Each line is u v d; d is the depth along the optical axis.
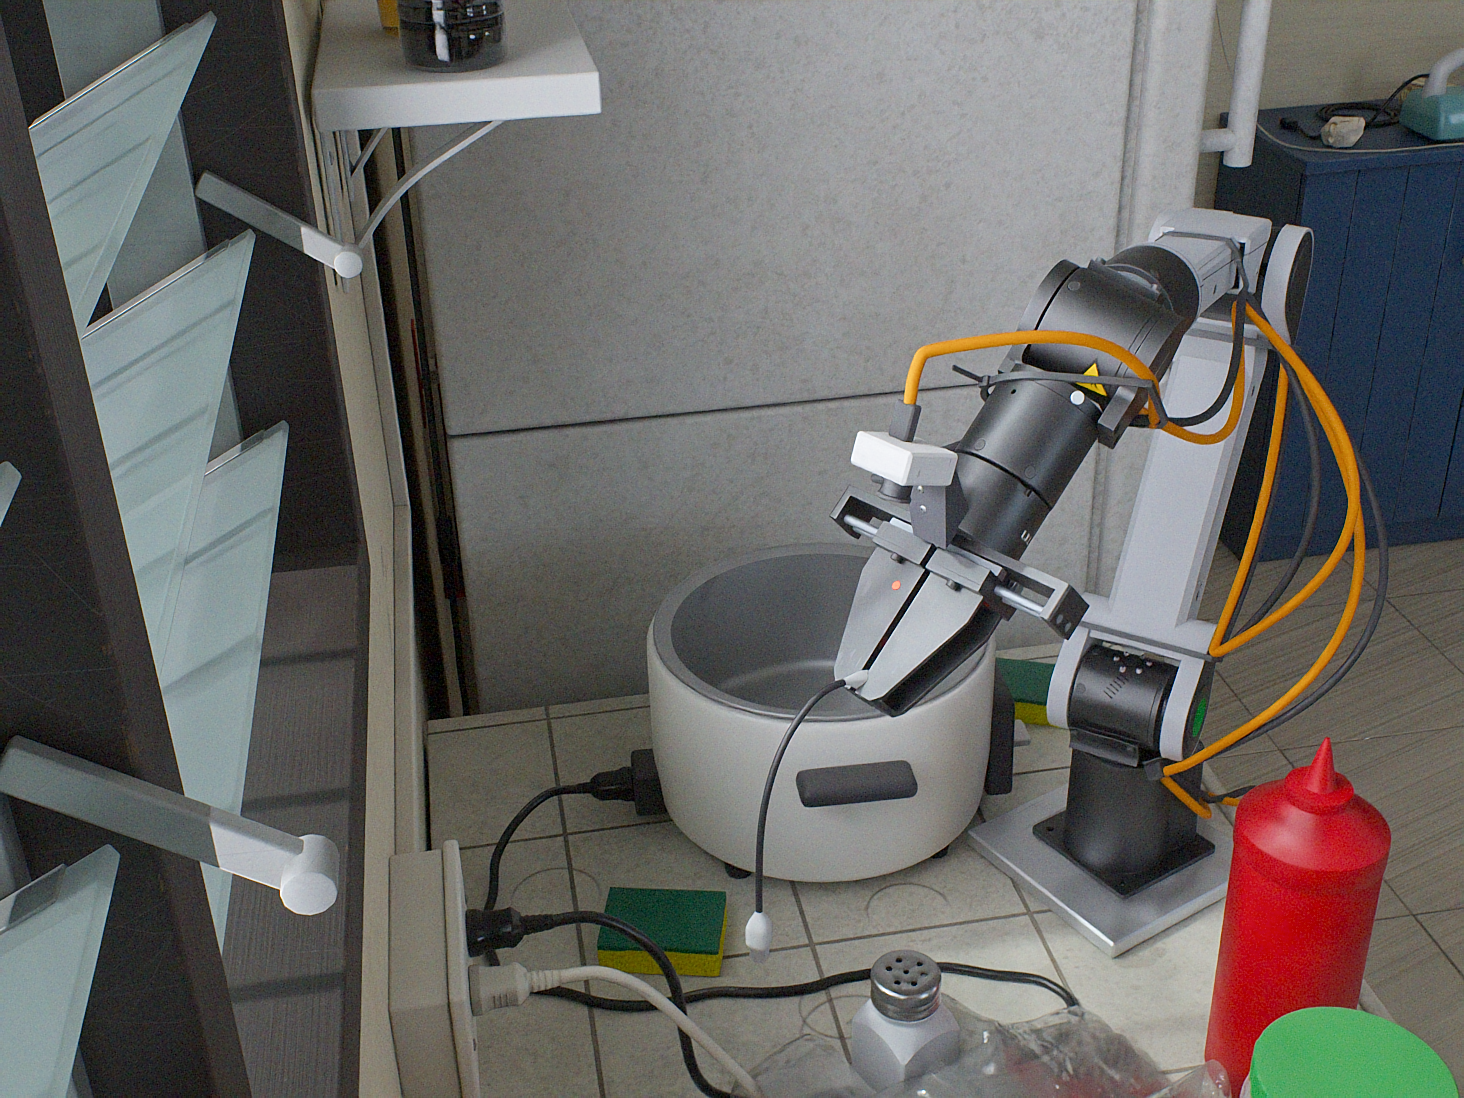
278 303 0.852
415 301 1.336
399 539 1.231
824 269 1.287
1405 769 2.677
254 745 0.755
